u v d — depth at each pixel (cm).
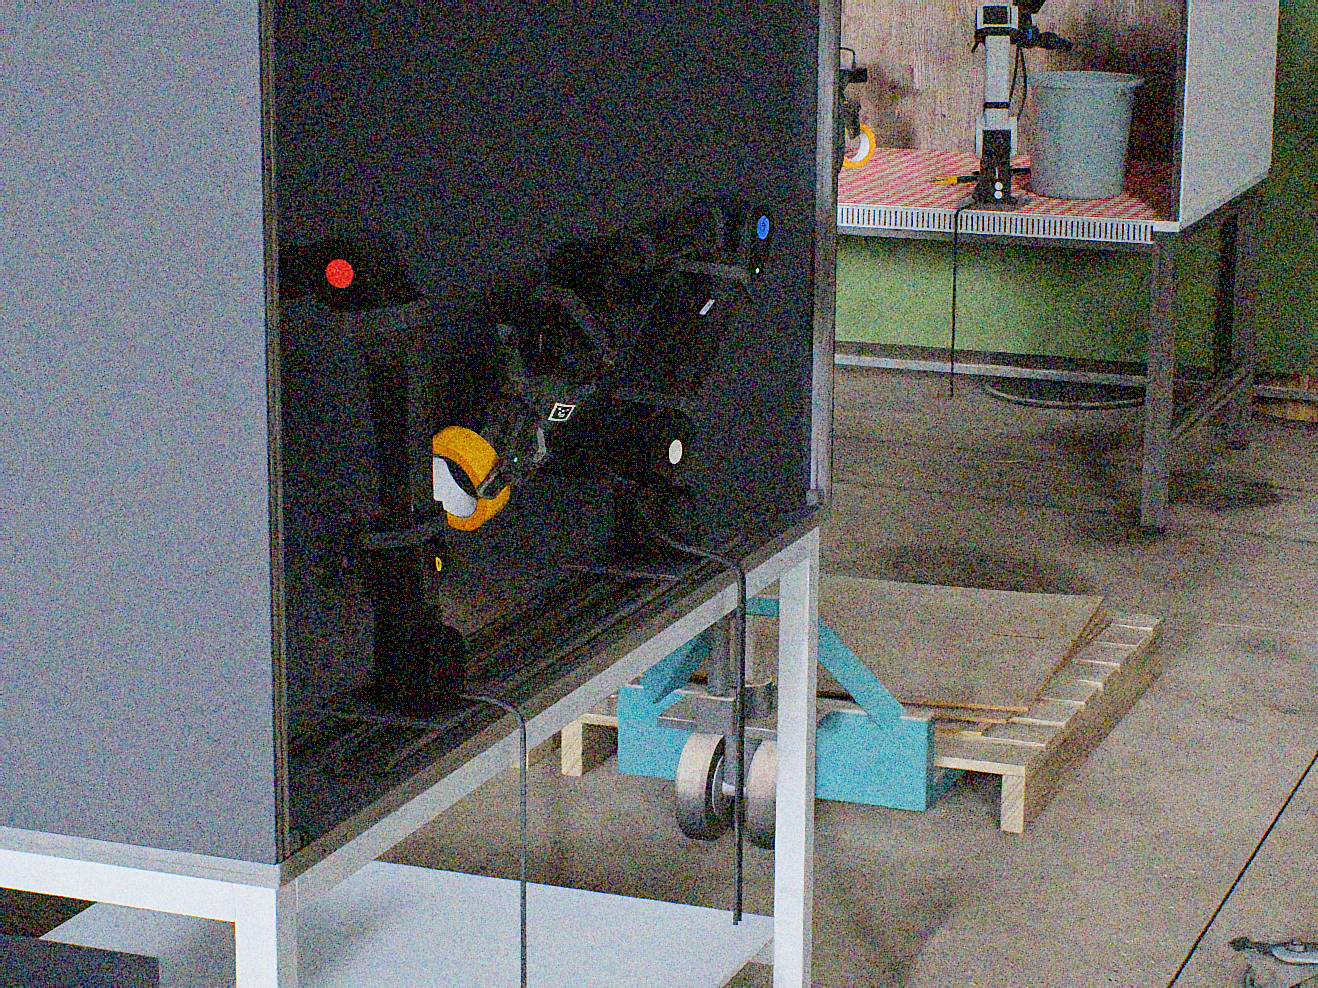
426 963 389.7
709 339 355.2
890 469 774.1
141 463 258.2
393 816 284.3
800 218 387.0
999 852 501.1
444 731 294.4
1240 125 745.4
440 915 406.0
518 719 294.1
